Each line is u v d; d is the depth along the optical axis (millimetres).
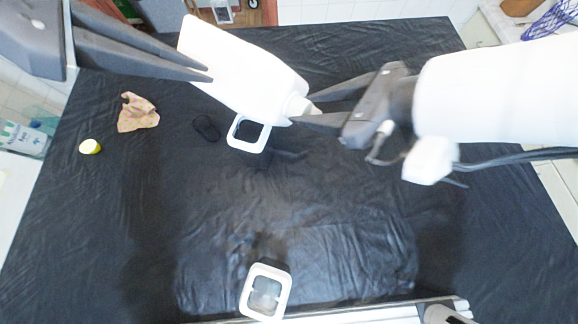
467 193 630
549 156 139
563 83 98
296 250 570
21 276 545
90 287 536
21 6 138
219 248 571
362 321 482
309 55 846
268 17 1023
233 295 530
